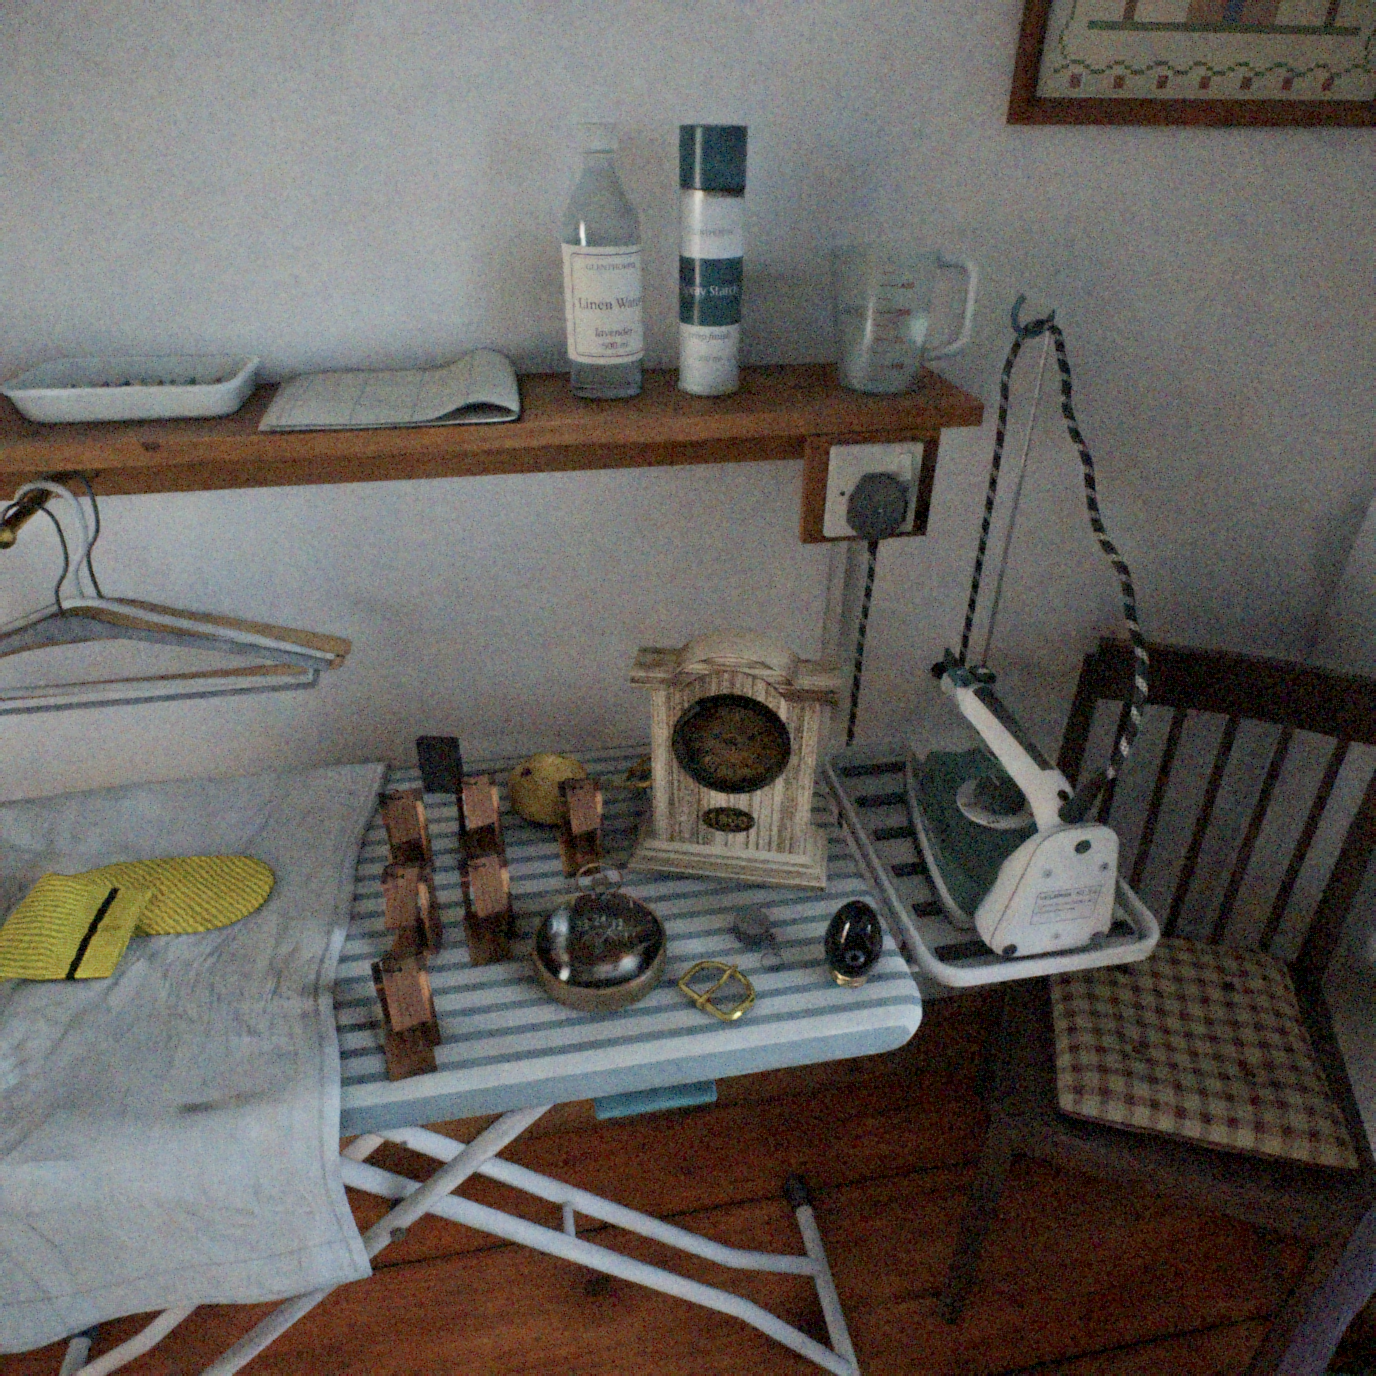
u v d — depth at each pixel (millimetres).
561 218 878
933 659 1217
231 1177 601
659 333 947
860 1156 1521
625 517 1041
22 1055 653
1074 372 1049
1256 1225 1434
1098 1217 1442
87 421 790
